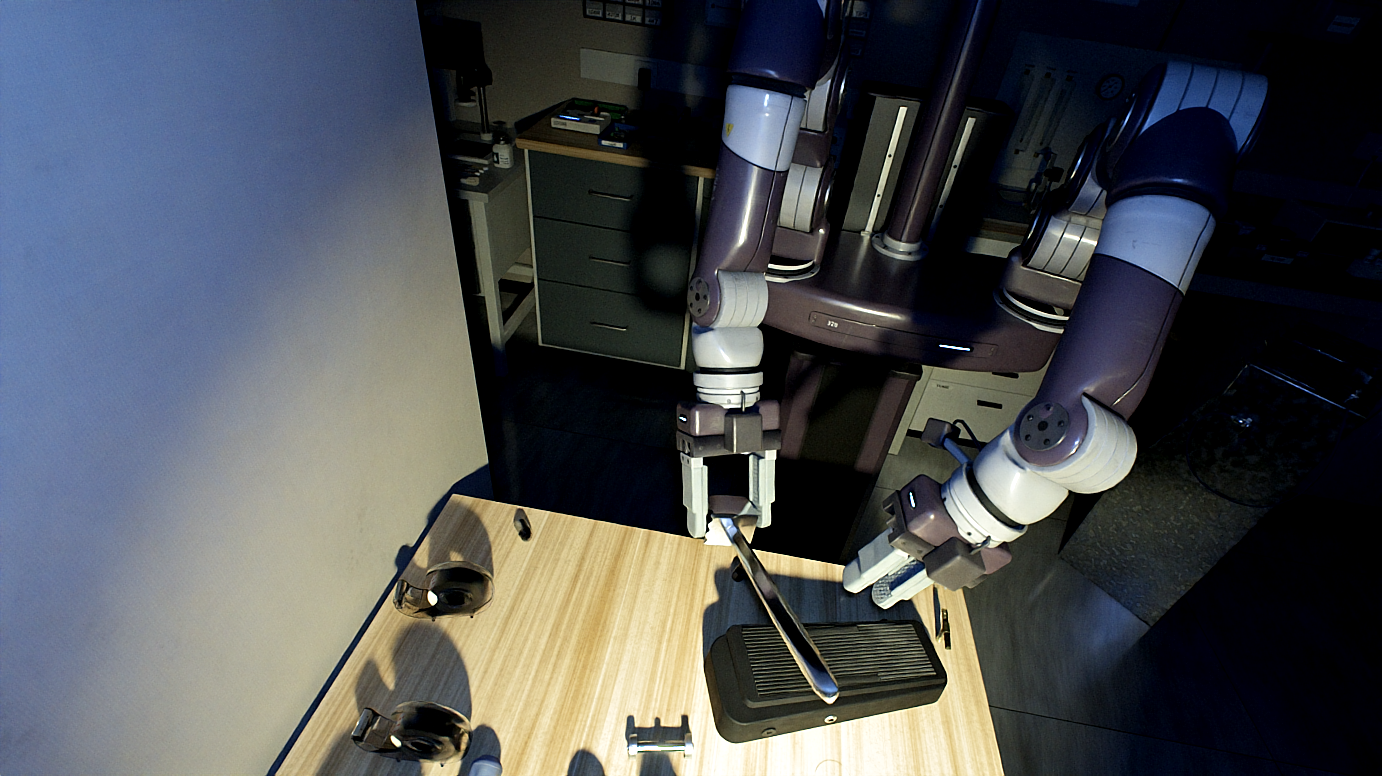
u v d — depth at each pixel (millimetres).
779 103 496
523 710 610
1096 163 596
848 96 2246
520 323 2778
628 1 2037
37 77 299
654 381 2552
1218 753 1586
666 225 2097
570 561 751
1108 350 430
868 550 564
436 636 659
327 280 527
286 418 506
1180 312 2209
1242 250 1811
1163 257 427
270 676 540
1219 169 429
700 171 1950
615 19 2093
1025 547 2064
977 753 625
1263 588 2038
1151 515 1768
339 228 531
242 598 491
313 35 466
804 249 858
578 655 660
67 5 306
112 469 369
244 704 514
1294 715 1693
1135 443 440
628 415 2367
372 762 560
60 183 316
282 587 536
